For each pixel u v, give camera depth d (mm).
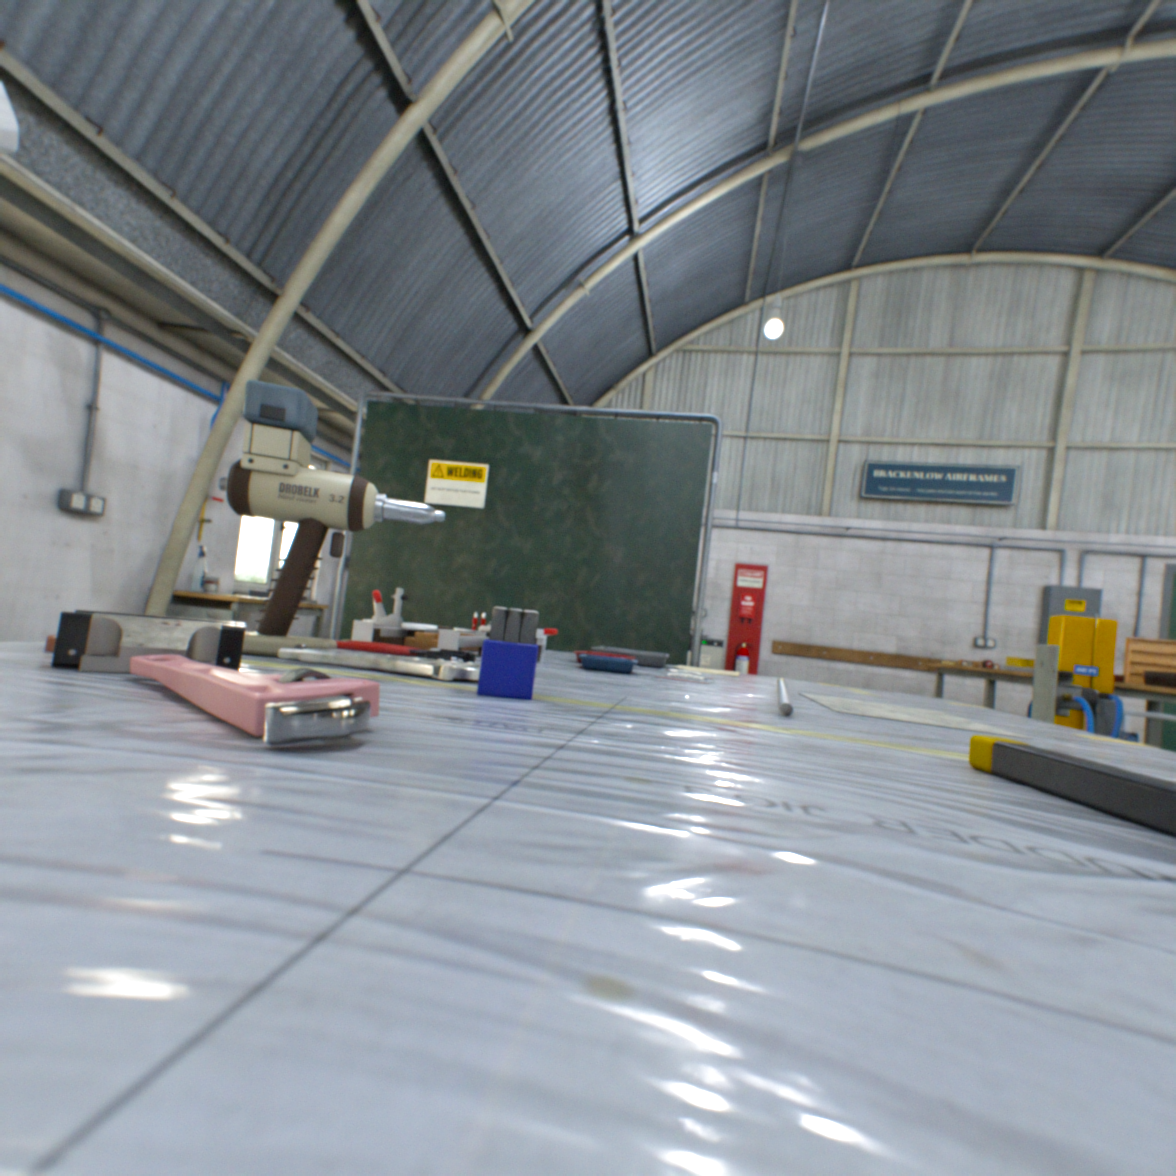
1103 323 7851
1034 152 6627
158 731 337
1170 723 7422
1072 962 191
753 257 7316
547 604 3287
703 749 448
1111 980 185
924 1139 114
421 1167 95
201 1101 104
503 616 619
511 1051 118
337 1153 96
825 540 8008
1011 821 355
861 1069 127
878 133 6217
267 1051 114
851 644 7895
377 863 192
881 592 7882
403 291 4677
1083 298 7803
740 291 8097
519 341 6293
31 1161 95
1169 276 7612
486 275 5248
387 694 549
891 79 5693
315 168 3632
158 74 2928
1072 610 7468
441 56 3783
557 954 151
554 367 7134
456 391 5971
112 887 168
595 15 4169
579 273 6148
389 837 213
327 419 5331
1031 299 7957
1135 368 7771
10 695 405
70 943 143
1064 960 191
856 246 7837
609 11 4108
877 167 6647
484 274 5238
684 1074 118
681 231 6513
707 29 4691
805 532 8007
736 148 5805
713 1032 130
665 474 3240
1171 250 7537
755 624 8051
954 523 7921
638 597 3227
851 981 158
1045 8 5361
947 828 318
